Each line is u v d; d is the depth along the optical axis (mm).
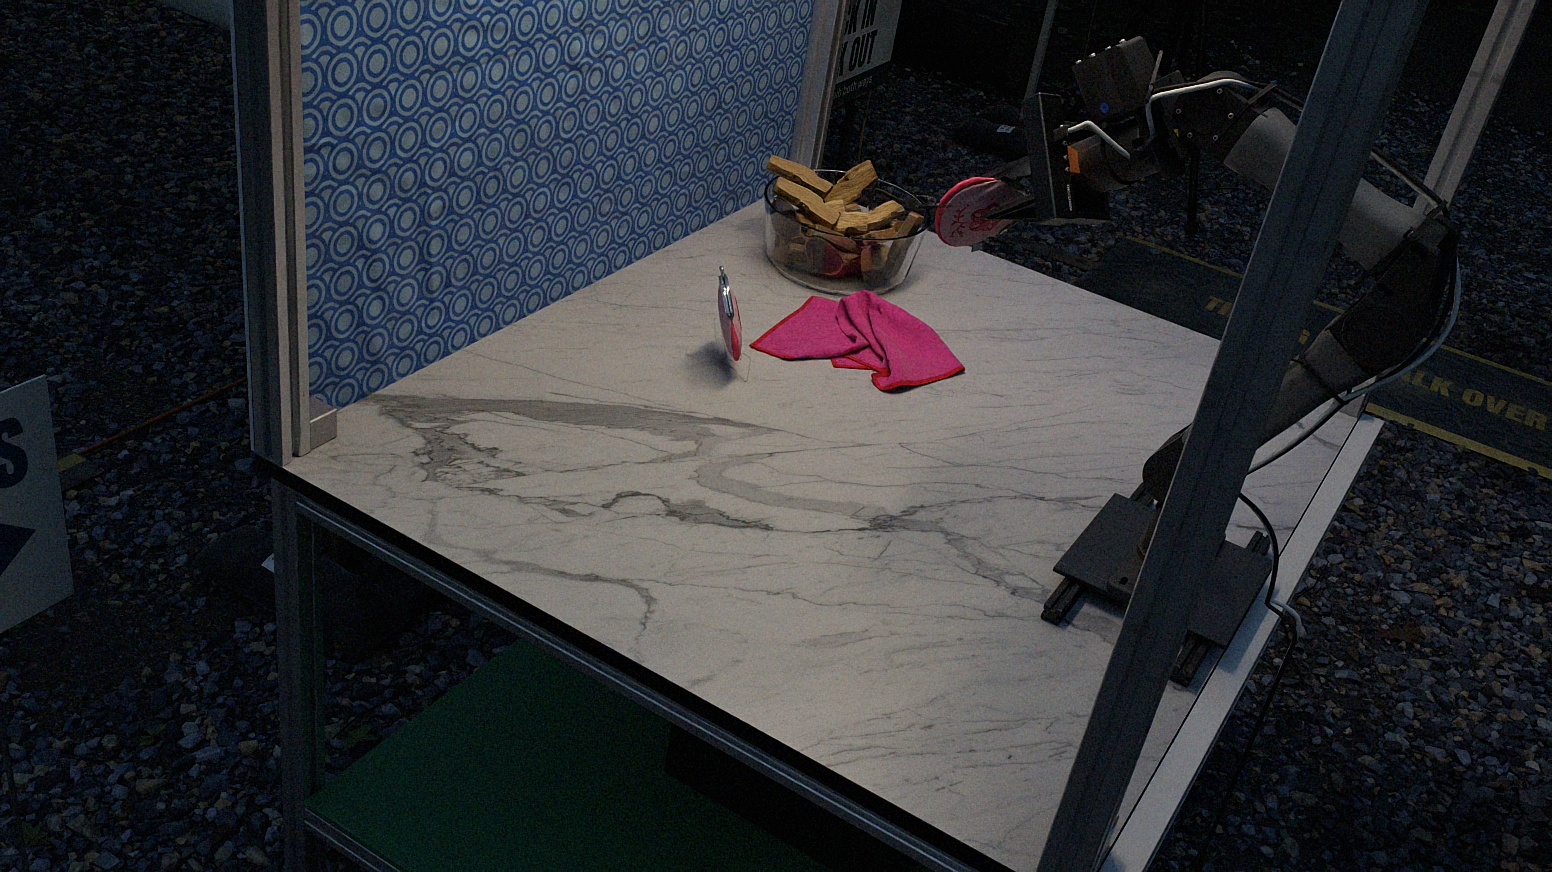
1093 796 1144
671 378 1797
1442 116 5813
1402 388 3685
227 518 2571
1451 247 1317
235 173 3766
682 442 1678
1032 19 5188
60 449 2664
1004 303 2117
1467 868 2300
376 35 1456
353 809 1785
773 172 2131
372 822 1772
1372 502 3210
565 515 1527
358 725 2214
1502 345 4036
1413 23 812
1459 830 2373
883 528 1592
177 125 3956
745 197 2259
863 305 1964
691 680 1342
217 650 2301
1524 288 4415
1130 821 1277
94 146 3771
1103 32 6091
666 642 1381
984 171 4569
